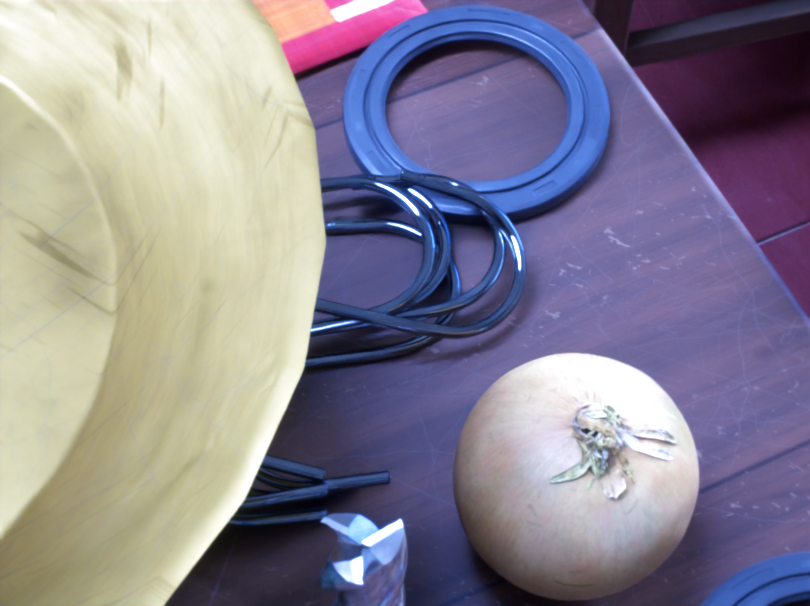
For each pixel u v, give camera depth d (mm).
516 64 564
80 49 379
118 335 347
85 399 340
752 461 482
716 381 497
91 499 317
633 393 425
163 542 294
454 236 524
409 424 487
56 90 381
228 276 336
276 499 461
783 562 457
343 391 493
